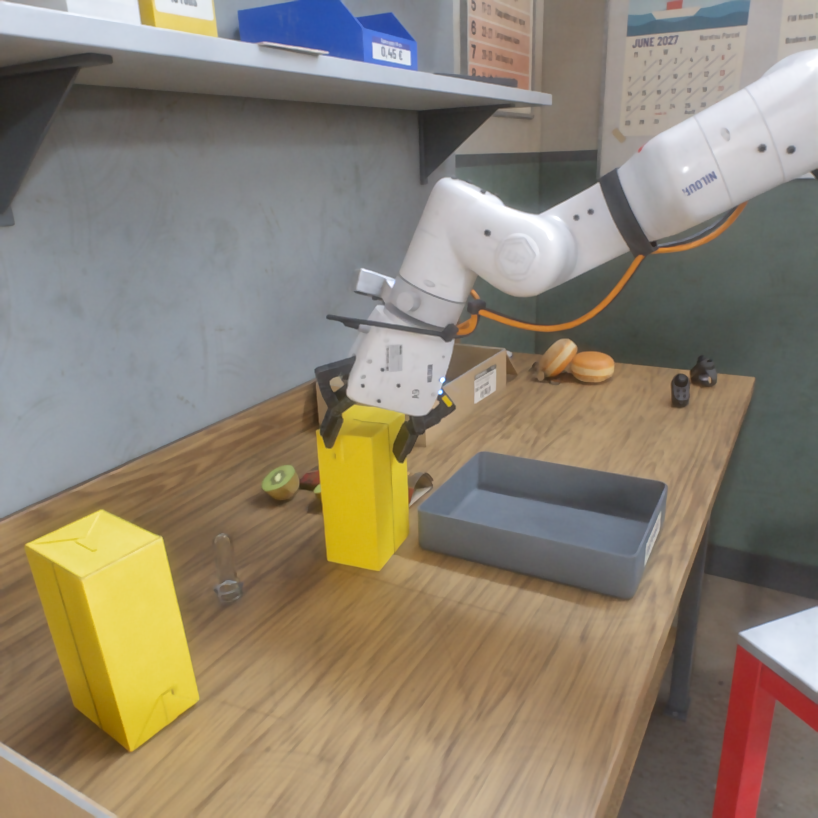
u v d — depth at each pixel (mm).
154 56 631
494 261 632
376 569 814
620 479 911
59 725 605
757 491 2108
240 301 1084
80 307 849
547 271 615
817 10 1677
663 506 863
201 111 967
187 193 966
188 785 542
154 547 559
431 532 837
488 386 1352
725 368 2044
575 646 678
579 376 1446
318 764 556
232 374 1091
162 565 568
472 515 927
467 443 1169
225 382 1081
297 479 986
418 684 637
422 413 760
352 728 590
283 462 1123
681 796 1489
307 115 1159
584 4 1932
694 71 1843
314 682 644
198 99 960
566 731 578
